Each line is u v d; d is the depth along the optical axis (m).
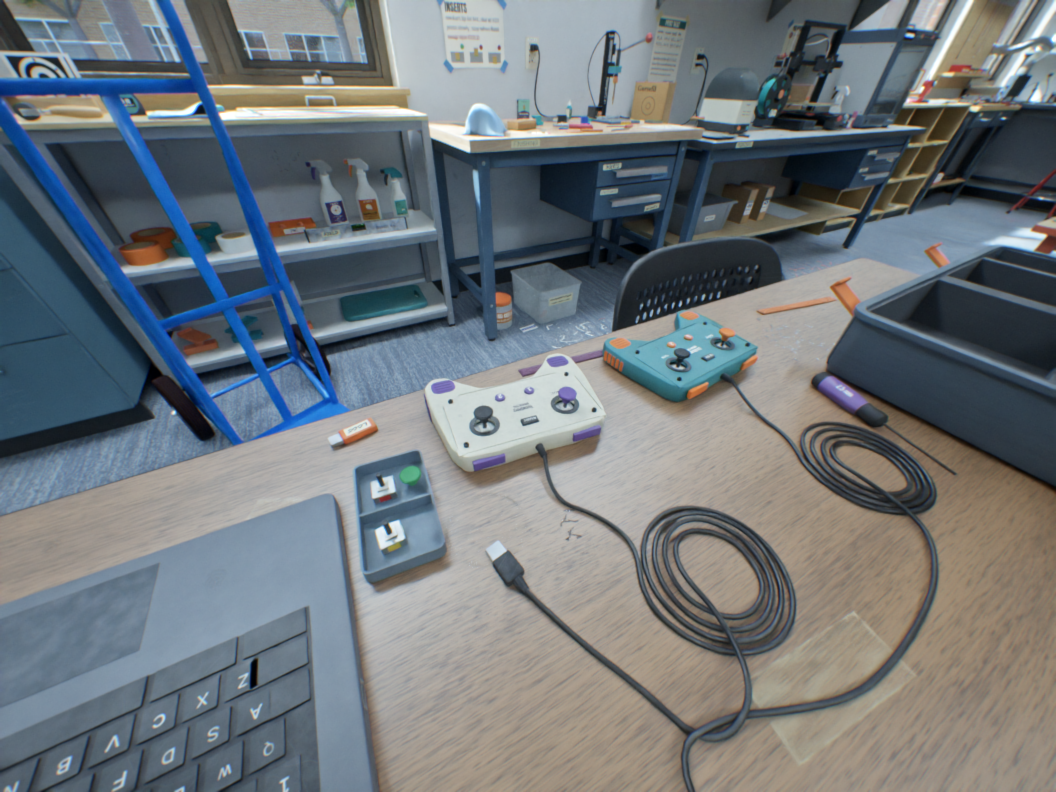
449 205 2.001
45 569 0.279
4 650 0.226
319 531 0.288
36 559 0.284
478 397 0.396
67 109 1.067
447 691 0.229
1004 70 4.028
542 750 0.209
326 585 0.258
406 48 1.565
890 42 2.148
